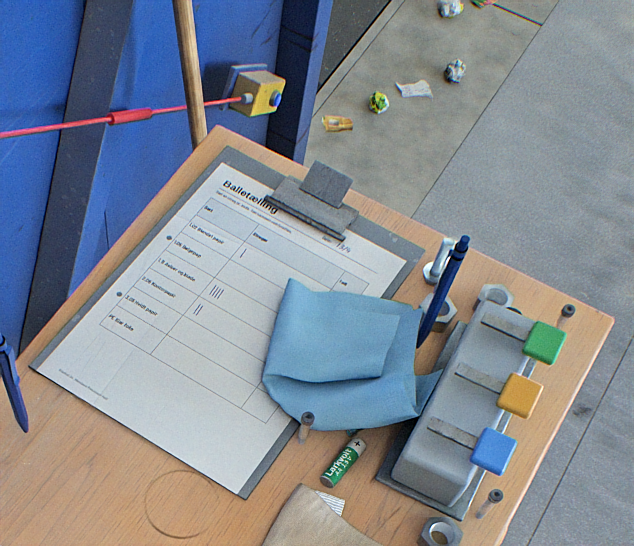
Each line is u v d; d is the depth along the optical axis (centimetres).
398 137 216.8
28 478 69.7
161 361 74.1
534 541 175.9
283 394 72.3
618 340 196.0
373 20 232.6
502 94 224.9
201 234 79.6
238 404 72.7
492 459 64.2
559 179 214.2
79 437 71.3
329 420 70.1
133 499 69.3
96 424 71.8
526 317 71.5
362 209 81.9
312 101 191.3
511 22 234.8
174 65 143.6
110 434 71.5
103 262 78.3
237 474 70.2
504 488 71.0
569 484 181.2
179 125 156.8
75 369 73.5
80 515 68.6
